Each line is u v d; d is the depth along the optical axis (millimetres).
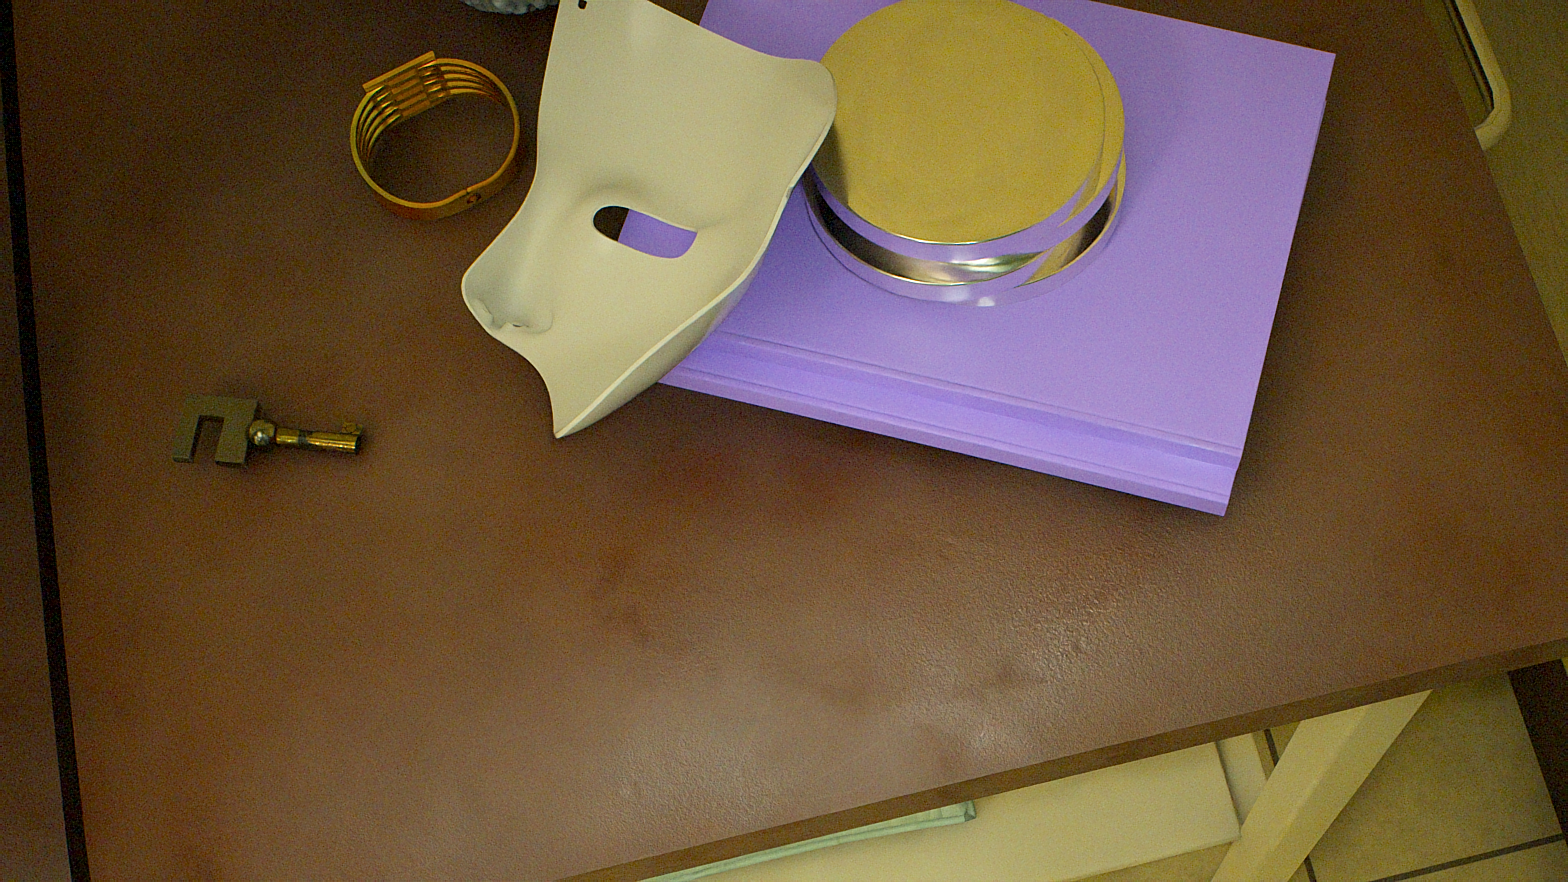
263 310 576
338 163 591
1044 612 555
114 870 547
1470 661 576
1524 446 576
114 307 583
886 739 556
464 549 554
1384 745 757
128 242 584
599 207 539
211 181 589
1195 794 993
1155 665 562
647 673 544
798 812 557
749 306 545
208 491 559
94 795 555
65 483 582
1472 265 597
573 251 542
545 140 550
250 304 577
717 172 548
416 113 595
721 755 551
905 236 507
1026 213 509
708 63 552
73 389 587
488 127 595
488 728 541
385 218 585
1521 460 572
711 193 547
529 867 550
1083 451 542
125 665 555
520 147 583
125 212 587
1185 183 558
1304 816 859
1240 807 1002
